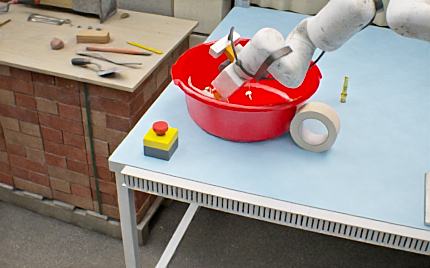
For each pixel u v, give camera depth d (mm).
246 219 2385
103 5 2228
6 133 2171
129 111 1899
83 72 1884
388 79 1779
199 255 2195
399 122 1560
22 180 2284
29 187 2291
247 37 2001
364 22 1070
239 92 1651
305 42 1297
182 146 1419
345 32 1101
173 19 2304
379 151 1435
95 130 1995
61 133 2061
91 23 2243
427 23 961
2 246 2158
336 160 1395
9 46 2040
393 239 1191
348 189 1299
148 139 1346
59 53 2002
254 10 2228
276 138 1467
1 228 2246
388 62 1886
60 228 2273
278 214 1246
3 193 2355
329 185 1309
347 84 1607
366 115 1585
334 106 1619
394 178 1340
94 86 1894
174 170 1334
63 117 2020
